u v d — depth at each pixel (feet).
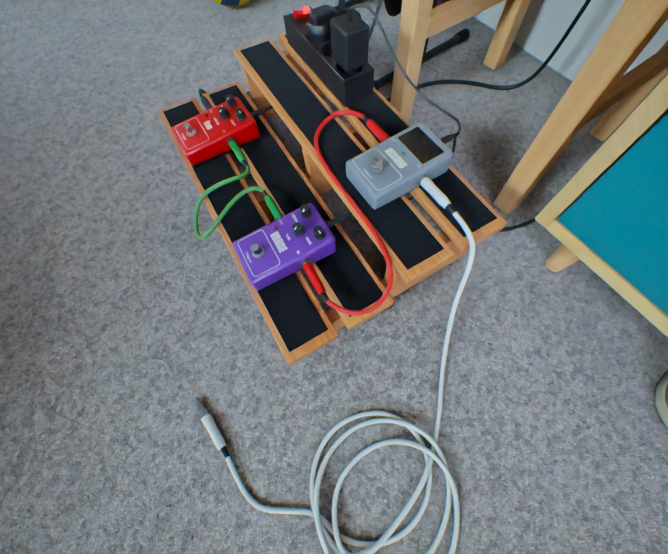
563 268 1.537
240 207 1.467
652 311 1.086
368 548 1.084
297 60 1.707
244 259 1.239
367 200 1.239
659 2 0.834
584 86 1.076
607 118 1.830
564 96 1.144
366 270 1.329
